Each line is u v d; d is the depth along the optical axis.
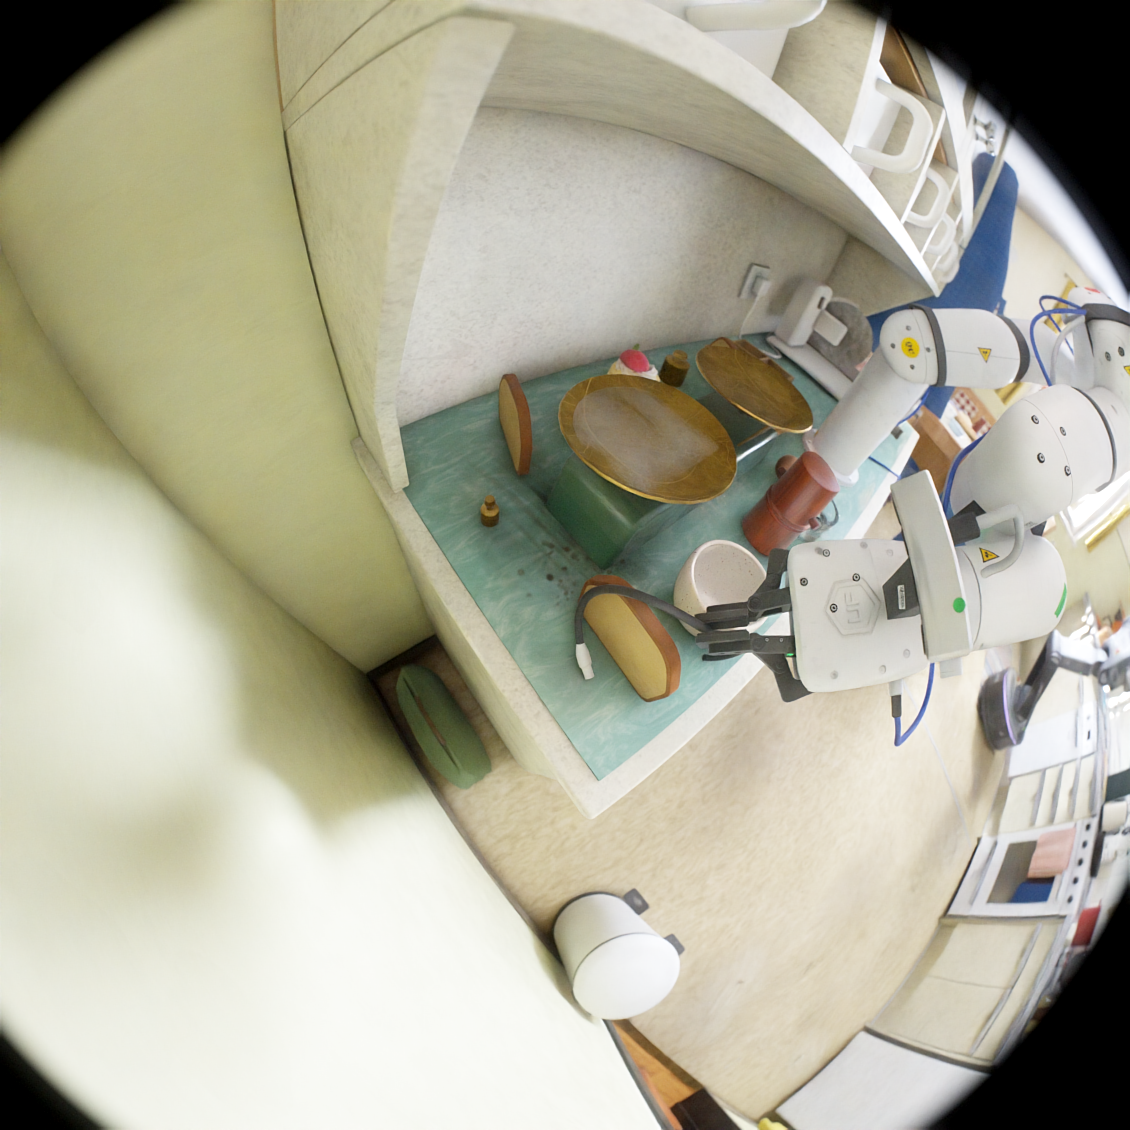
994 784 0.910
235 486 0.384
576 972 0.558
